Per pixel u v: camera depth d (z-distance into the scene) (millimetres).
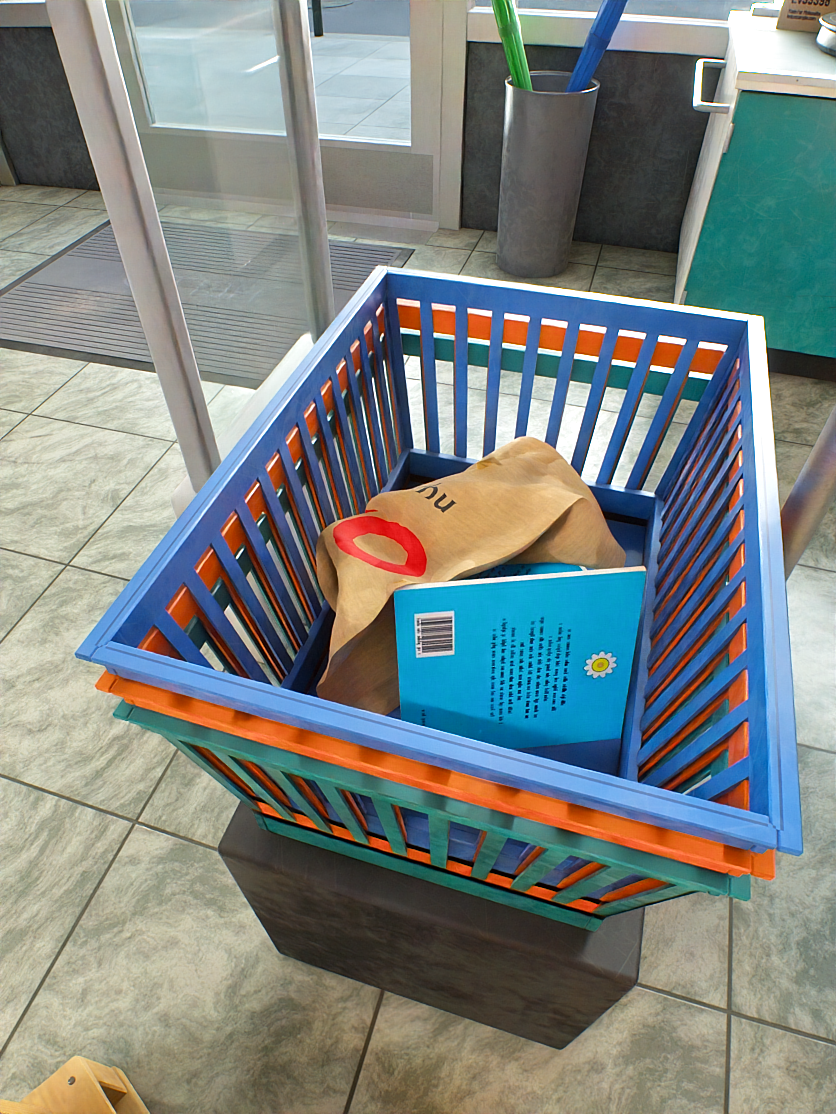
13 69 2039
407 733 276
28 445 1312
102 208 2149
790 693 286
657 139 1692
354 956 609
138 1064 646
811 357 1412
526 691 455
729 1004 675
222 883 762
